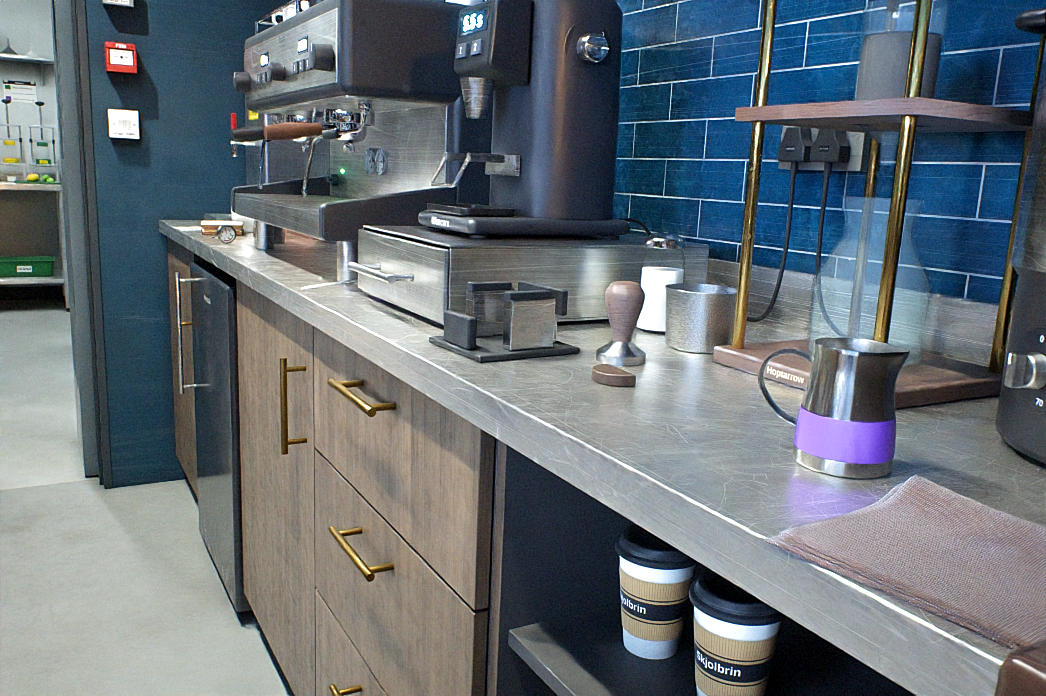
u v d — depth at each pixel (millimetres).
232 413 2029
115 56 2707
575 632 946
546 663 884
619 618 981
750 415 788
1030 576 471
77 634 2082
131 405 2980
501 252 1141
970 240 1046
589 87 1251
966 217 1049
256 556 1946
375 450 1195
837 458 628
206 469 2393
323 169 2821
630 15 1598
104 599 2252
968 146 1041
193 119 2896
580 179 1272
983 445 727
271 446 1748
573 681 855
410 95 1485
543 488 931
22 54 6393
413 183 1700
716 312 1042
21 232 6614
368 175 1922
